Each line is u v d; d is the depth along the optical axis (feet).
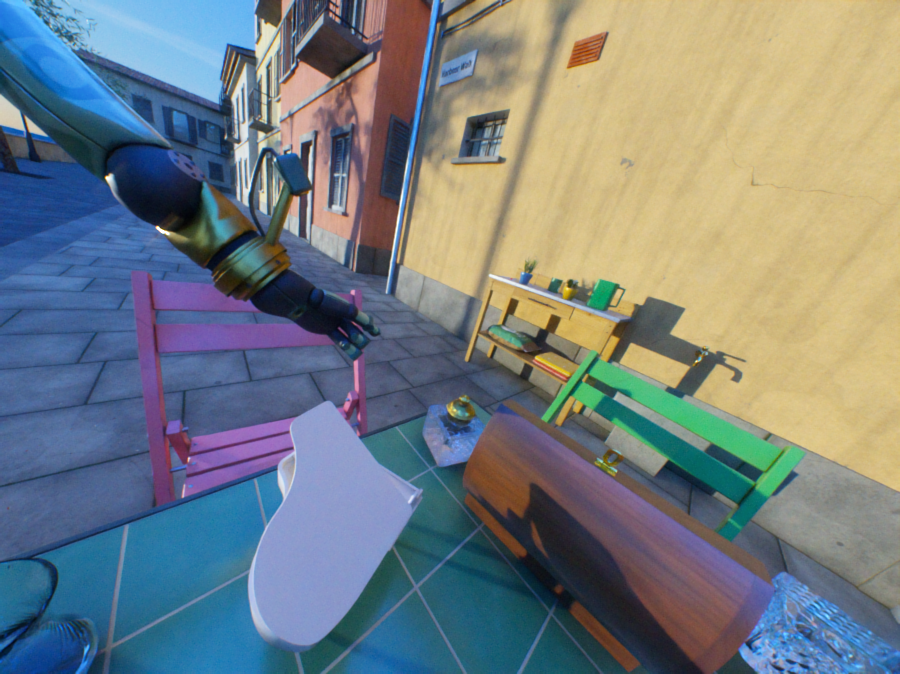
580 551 0.634
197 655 0.551
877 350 3.618
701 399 5.117
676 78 4.932
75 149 0.494
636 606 0.560
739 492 1.698
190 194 0.575
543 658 0.690
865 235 3.607
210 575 0.675
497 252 8.446
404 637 0.664
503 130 8.382
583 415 6.784
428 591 0.767
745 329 4.592
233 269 0.620
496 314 8.586
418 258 11.614
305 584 0.479
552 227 7.037
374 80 13.023
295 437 0.623
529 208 7.480
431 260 10.957
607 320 5.097
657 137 5.240
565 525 0.657
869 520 3.715
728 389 4.820
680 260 5.167
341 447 0.687
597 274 6.324
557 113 6.650
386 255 17.411
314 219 21.923
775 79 4.058
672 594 0.523
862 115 3.519
